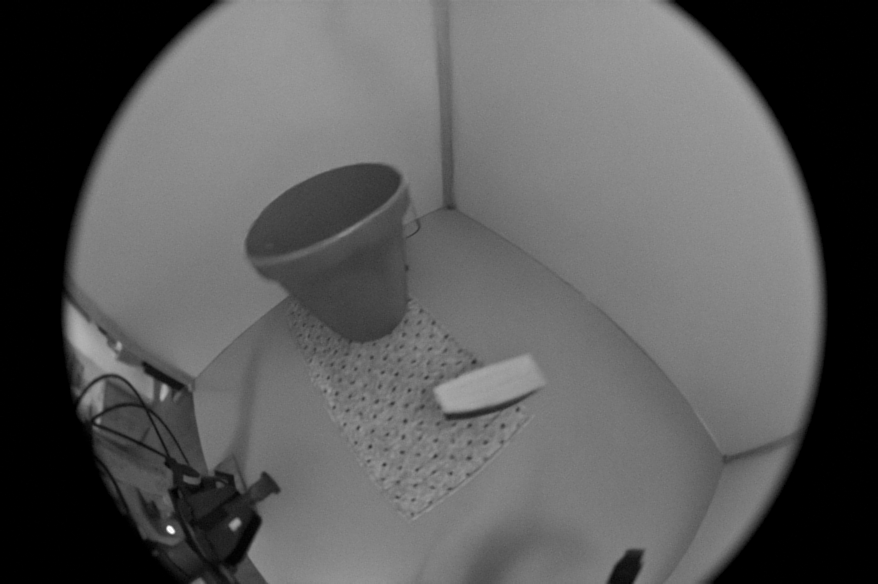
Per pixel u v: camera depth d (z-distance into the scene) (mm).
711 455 183
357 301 298
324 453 310
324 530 219
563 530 214
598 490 247
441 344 429
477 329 450
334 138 339
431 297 497
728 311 165
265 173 286
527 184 437
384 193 347
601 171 284
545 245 507
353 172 331
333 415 349
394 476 293
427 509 260
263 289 442
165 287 207
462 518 252
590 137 255
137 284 131
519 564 185
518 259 561
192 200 189
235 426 310
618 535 173
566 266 489
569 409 347
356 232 202
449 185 636
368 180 340
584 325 445
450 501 271
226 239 299
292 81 185
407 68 294
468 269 542
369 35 183
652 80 89
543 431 330
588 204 349
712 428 217
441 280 524
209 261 287
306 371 400
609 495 235
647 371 366
